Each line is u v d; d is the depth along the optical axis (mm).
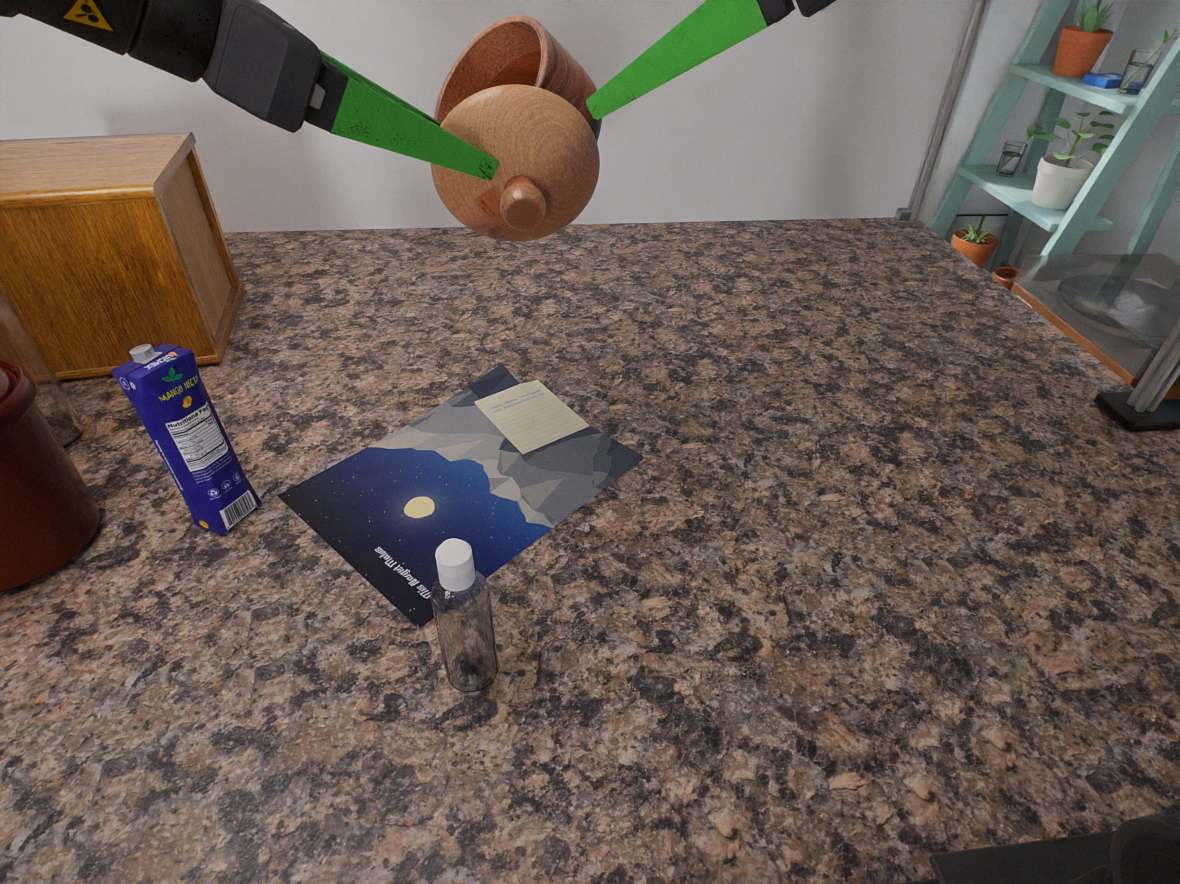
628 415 741
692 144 1099
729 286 990
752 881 394
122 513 609
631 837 410
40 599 535
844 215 1208
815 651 515
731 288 985
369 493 636
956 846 411
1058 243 1624
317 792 426
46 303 707
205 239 841
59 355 743
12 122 968
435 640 514
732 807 425
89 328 733
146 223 685
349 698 476
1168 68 1393
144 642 507
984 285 1012
